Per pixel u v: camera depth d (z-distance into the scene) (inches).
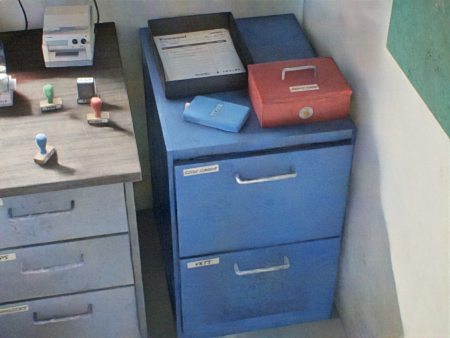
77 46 79.27
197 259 80.58
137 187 104.77
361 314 84.38
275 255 82.50
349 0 75.66
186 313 85.67
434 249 62.81
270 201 77.34
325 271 85.73
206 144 72.48
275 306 87.89
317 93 73.15
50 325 79.11
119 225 72.25
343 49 79.31
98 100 71.68
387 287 75.05
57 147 70.21
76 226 71.30
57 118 73.69
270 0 90.69
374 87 71.81
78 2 86.19
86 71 80.10
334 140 74.83
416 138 63.64
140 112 97.13
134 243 75.07
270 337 90.42
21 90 77.38
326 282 86.96
